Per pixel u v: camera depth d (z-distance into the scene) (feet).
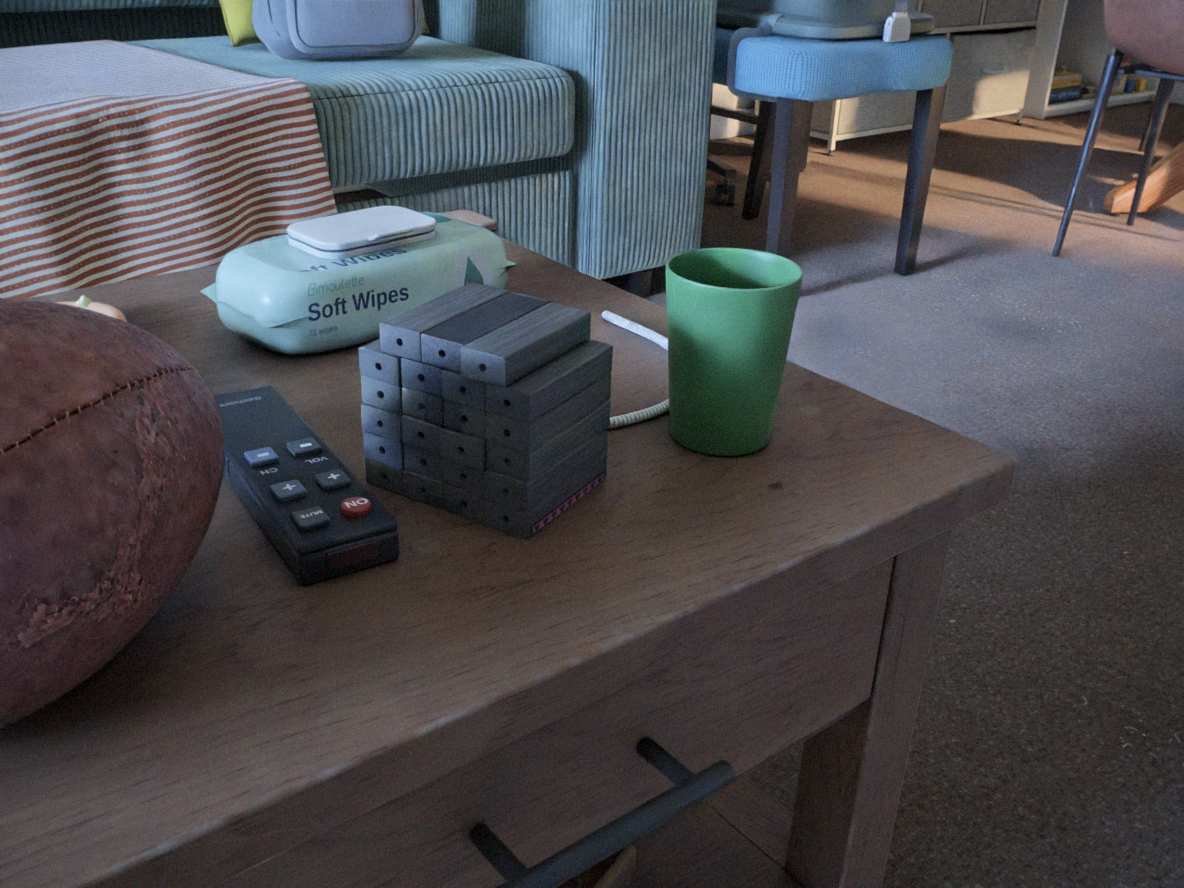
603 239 6.754
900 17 6.875
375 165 5.666
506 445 1.771
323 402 2.258
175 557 1.370
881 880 2.617
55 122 4.620
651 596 1.687
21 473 1.174
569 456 1.869
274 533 1.747
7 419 1.190
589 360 1.845
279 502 1.763
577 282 2.964
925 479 2.044
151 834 1.244
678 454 2.103
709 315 1.963
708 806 2.821
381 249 2.552
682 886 2.588
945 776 3.490
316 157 5.398
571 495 1.910
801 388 2.392
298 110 5.261
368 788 1.387
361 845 1.520
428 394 1.822
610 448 2.116
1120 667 4.006
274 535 1.749
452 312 1.872
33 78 5.296
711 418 2.061
